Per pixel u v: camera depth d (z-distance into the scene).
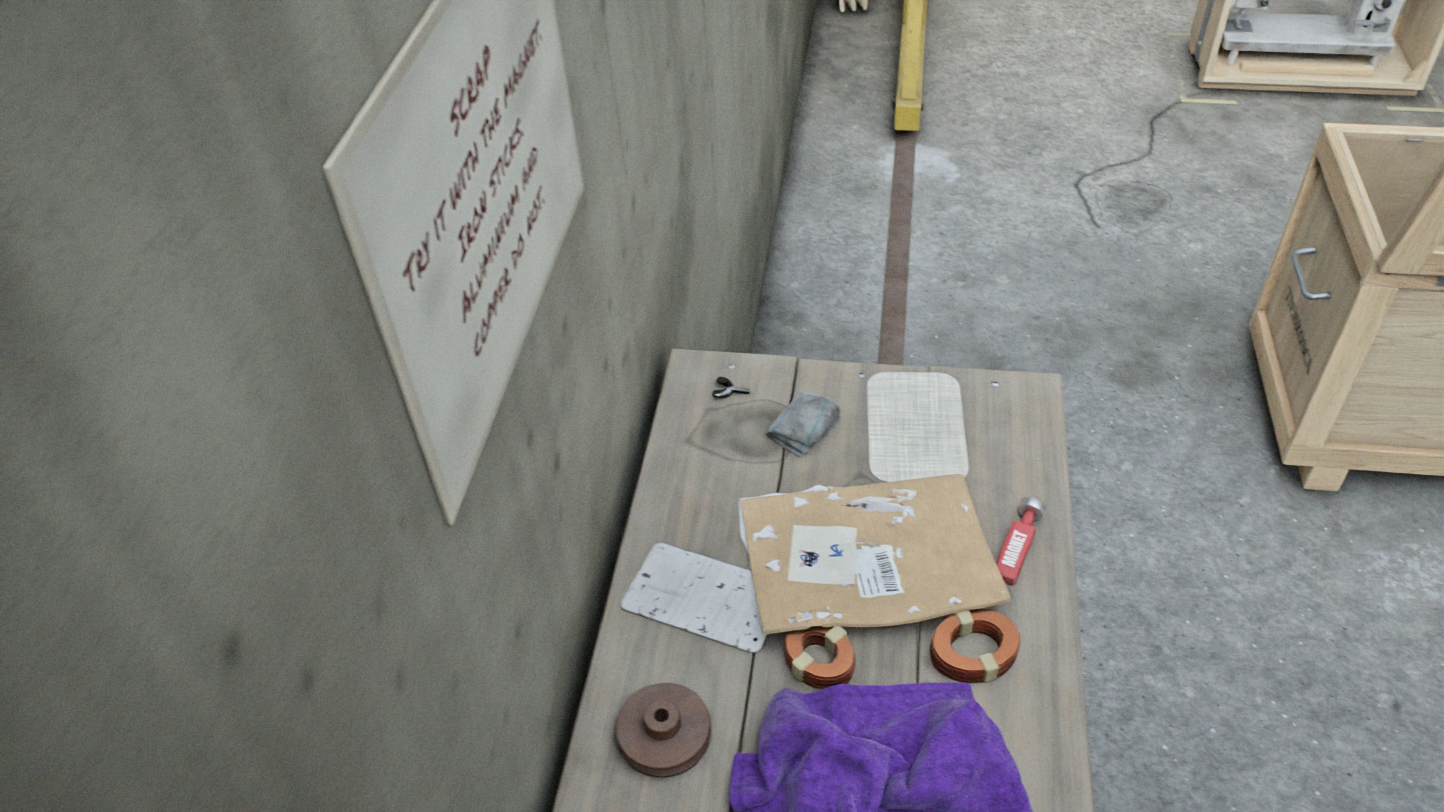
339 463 0.699
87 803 0.492
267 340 0.608
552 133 1.061
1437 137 2.249
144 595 0.520
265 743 0.636
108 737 0.503
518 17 0.946
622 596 1.368
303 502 0.659
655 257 1.584
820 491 1.456
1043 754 1.213
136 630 0.516
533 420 1.083
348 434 0.708
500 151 0.927
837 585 1.358
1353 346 2.137
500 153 0.927
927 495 1.452
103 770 0.501
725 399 1.588
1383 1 3.298
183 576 0.549
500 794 1.065
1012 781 1.144
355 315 0.706
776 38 2.836
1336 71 3.424
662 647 1.318
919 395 1.578
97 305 0.476
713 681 1.286
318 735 0.698
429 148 0.787
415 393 0.795
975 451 1.507
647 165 1.492
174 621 0.544
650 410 1.626
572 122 1.125
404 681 0.823
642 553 1.411
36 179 0.437
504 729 1.063
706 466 1.505
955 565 1.369
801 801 1.143
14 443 0.436
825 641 1.300
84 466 0.475
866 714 1.246
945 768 1.129
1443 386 2.200
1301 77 3.430
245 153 0.575
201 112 0.537
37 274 0.441
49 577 0.459
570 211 1.138
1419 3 3.416
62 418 0.460
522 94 0.970
